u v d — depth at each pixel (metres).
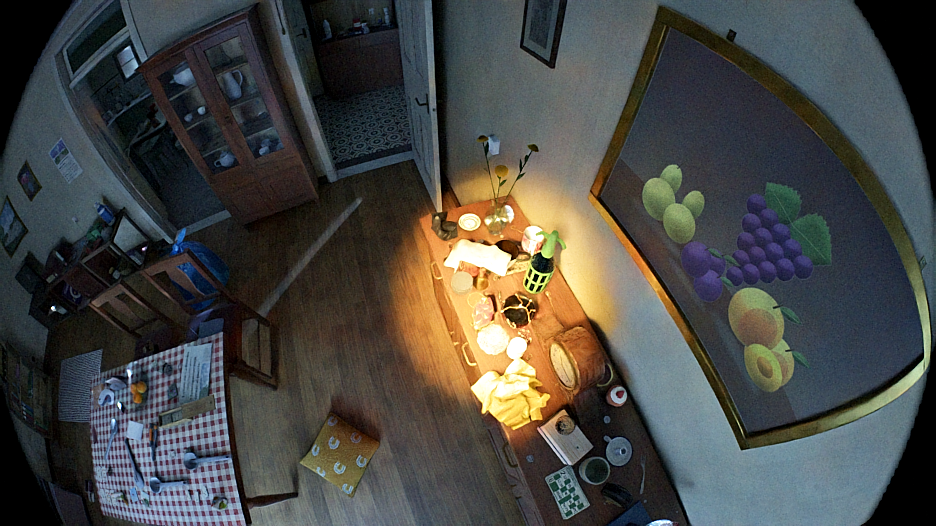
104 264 1.911
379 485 1.530
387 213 2.626
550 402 0.969
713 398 0.614
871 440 0.151
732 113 0.395
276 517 1.350
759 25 0.258
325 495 1.469
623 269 0.883
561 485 0.816
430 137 1.999
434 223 1.322
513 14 0.914
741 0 0.260
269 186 2.230
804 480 0.310
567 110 0.883
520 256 1.278
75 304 1.755
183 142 1.566
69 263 1.482
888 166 0.127
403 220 2.584
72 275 1.508
